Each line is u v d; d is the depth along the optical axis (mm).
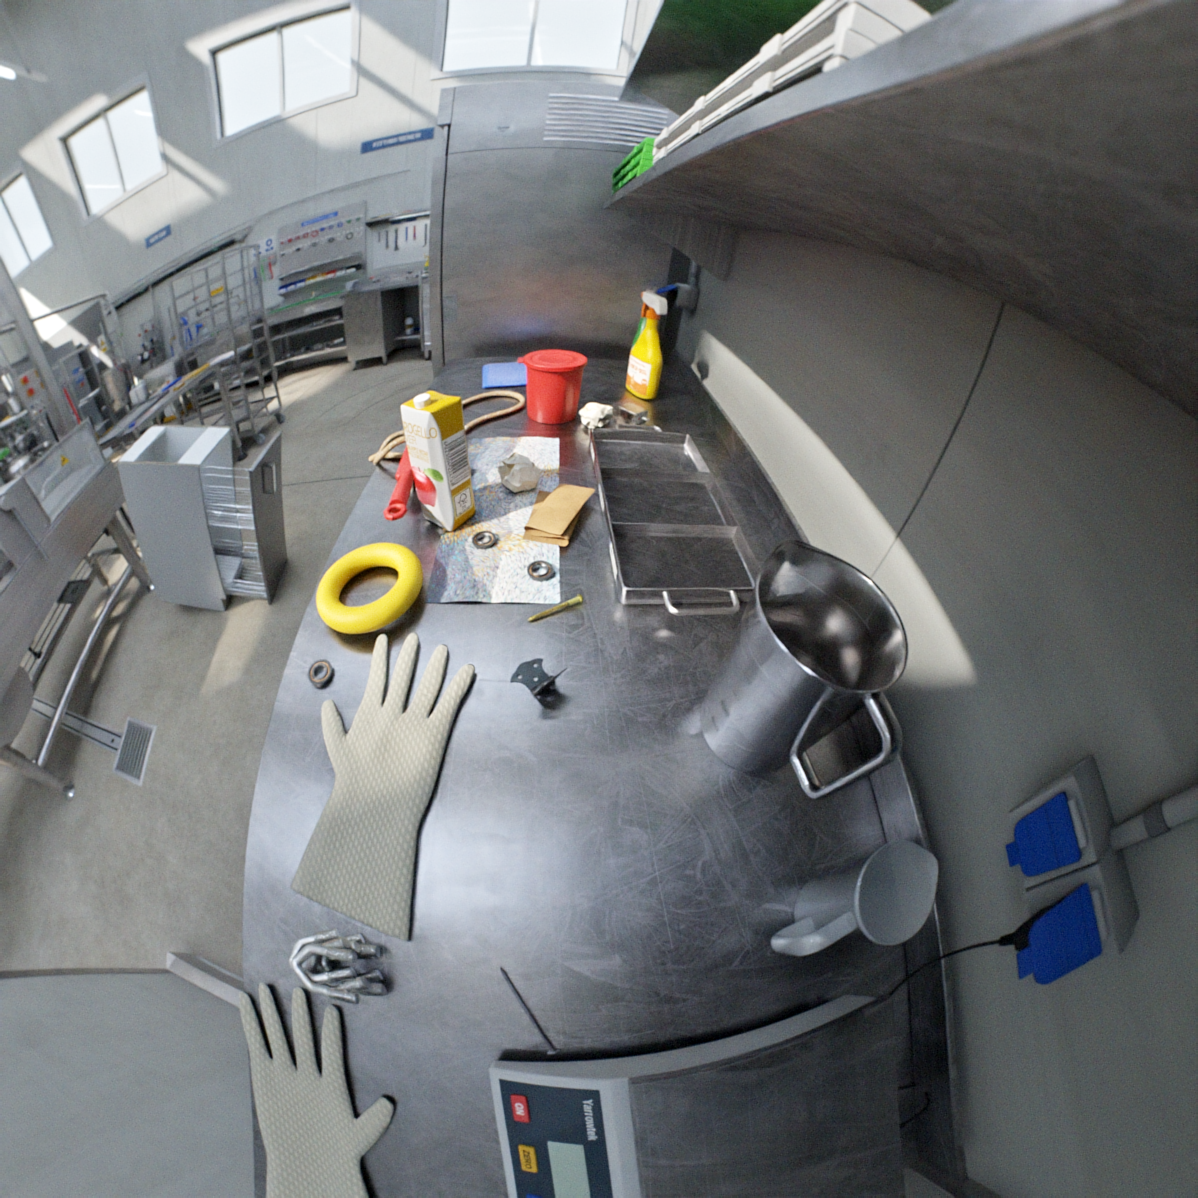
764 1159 82
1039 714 219
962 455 313
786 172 159
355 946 224
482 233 887
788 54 56
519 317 1135
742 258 726
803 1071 139
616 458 764
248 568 1644
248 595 1463
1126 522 124
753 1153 88
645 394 966
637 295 1106
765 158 143
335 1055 149
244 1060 224
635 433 799
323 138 1545
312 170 1829
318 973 196
